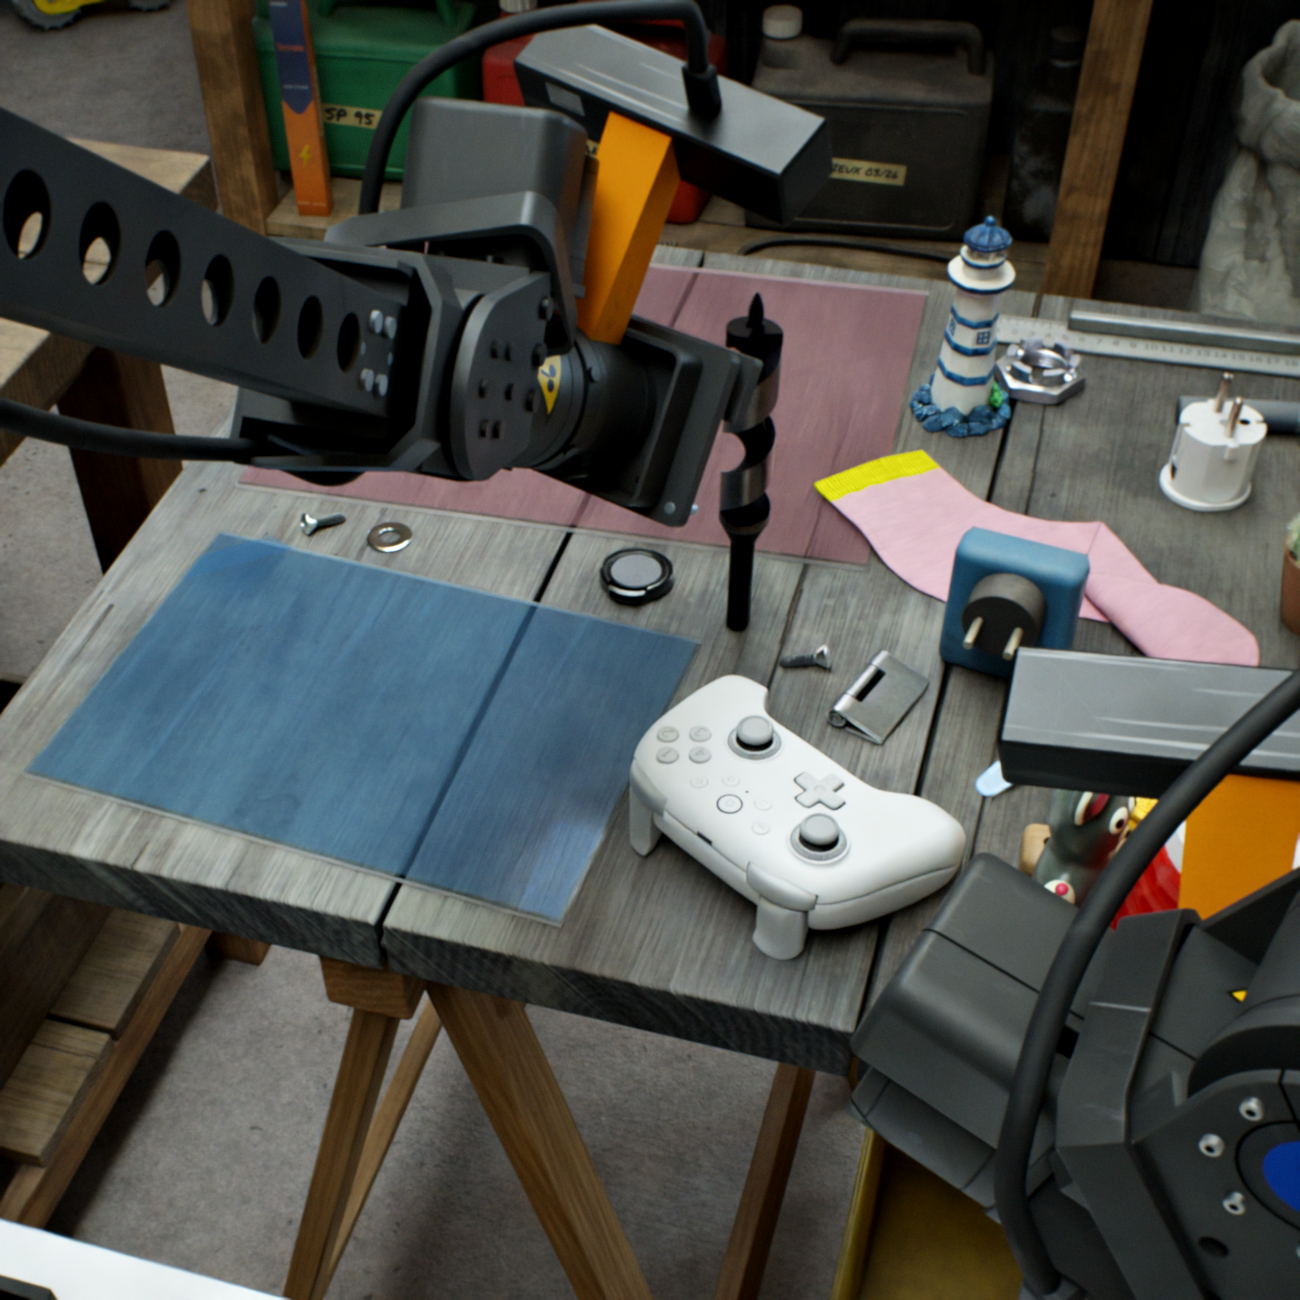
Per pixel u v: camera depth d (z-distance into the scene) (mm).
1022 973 419
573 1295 1529
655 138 646
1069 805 702
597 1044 1706
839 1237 1557
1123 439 1025
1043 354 1070
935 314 1121
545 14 594
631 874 816
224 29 2278
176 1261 1566
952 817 832
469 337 540
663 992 772
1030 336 1094
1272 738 447
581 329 677
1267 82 2140
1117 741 459
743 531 871
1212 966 415
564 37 670
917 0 2438
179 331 397
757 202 641
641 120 646
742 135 631
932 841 767
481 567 969
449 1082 1683
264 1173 1623
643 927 794
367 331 499
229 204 2464
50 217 340
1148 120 2458
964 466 1013
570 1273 1058
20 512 2309
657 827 811
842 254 2353
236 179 2432
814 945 784
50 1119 1479
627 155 654
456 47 595
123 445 477
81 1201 1611
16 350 1088
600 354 675
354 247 528
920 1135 441
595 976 779
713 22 2546
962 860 814
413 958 812
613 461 710
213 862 831
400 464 539
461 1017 902
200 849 837
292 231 2472
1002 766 481
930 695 888
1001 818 830
